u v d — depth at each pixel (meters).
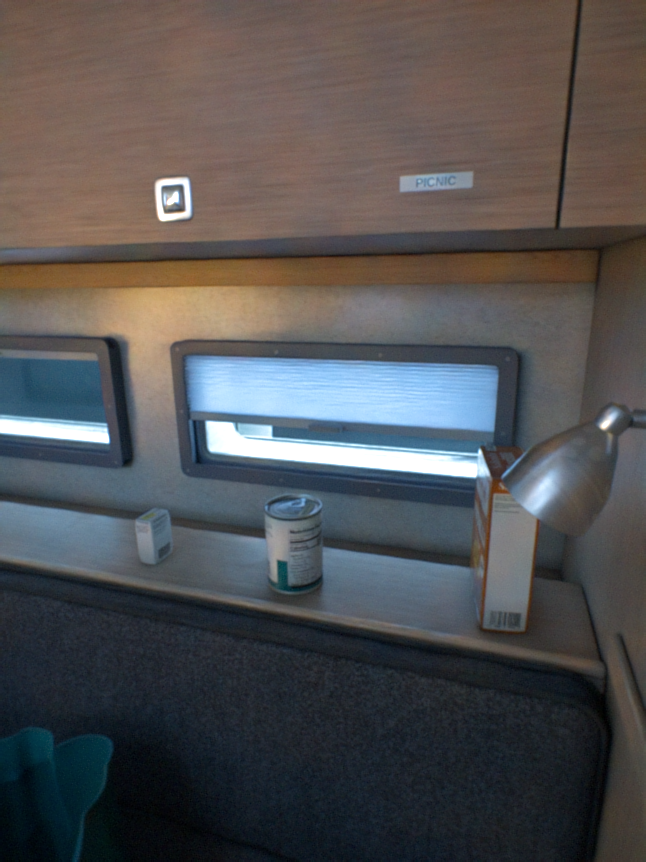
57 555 0.808
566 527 0.306
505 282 0.818
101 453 1.166
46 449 1.177
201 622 0.624
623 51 0.387
